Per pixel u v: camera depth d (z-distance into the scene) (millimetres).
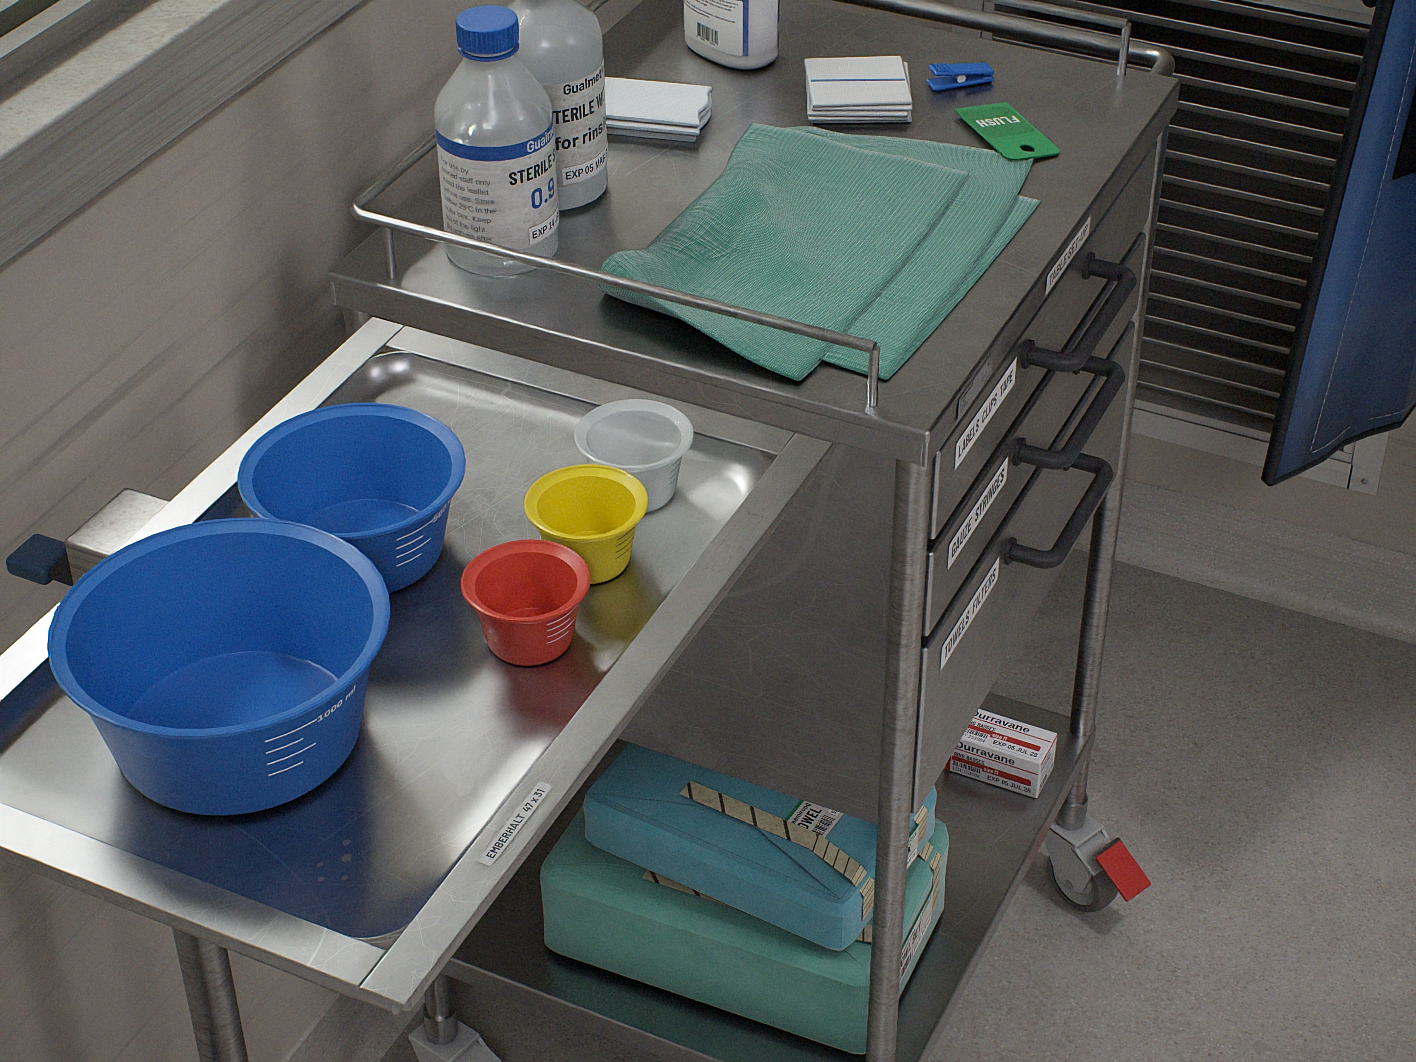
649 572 1362
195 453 1696
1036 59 1857
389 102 1808
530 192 1575
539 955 2017
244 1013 1985
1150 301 2848
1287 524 2662
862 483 1543
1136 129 1766
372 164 1810
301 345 1787
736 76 1839
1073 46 1911
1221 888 2364
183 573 1274
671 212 1676
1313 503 2637
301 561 1272
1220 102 2848
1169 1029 2222
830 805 1729
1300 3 2316
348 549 1255
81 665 1217
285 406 1468
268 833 1199
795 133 1747
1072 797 2275
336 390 1483
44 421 1529
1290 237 2907
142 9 1560
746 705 1710
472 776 1231
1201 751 2520
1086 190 1696
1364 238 1838
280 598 1287
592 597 1345
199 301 1651
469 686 1286
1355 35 2328
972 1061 2195
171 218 1595
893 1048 1832
